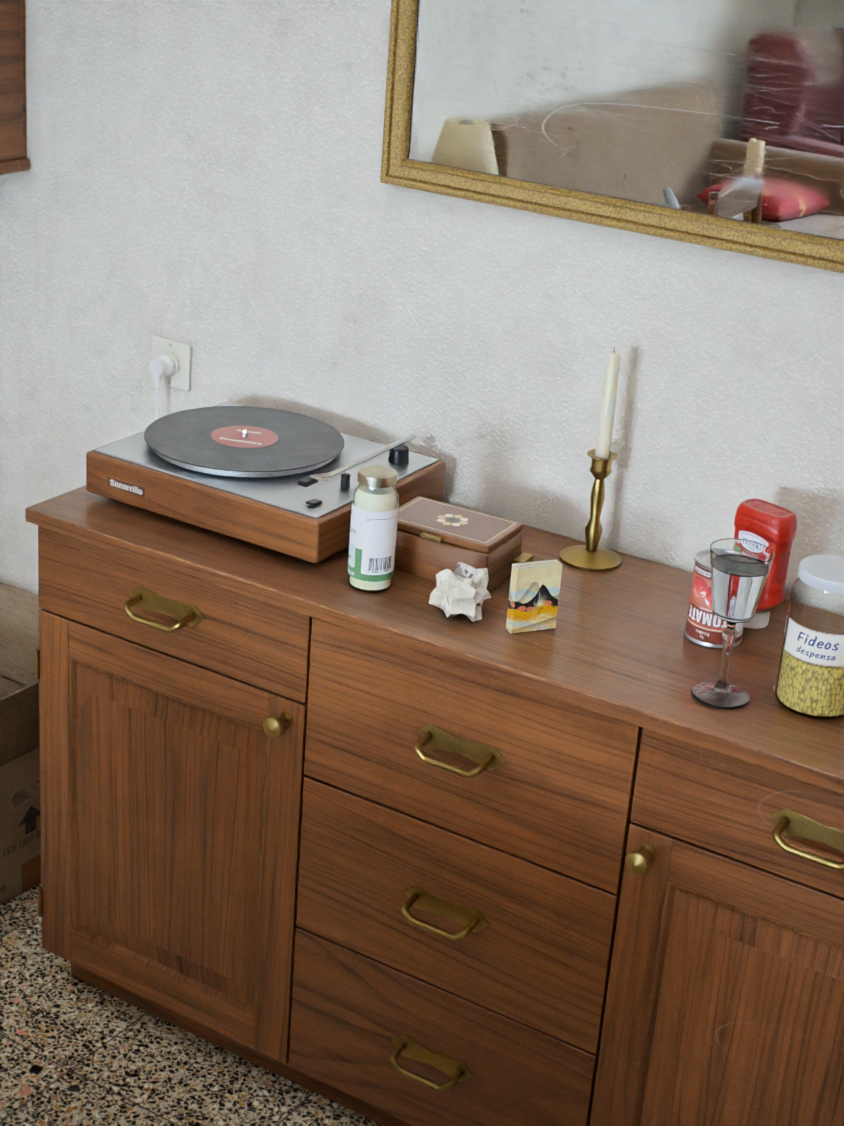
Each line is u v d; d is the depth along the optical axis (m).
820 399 2.472
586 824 2.331
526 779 2.360
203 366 3.025
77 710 2.783
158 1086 2.816
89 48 2.956
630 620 2.468
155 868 2.785
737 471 2.568
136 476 2.664
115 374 3.133
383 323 2.811
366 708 2.467
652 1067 2.400
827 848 2.155
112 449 2.712
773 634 2.459
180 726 2.667
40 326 3.193
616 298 2.589
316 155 2.785
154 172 2.960
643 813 2.279
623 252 2.562
